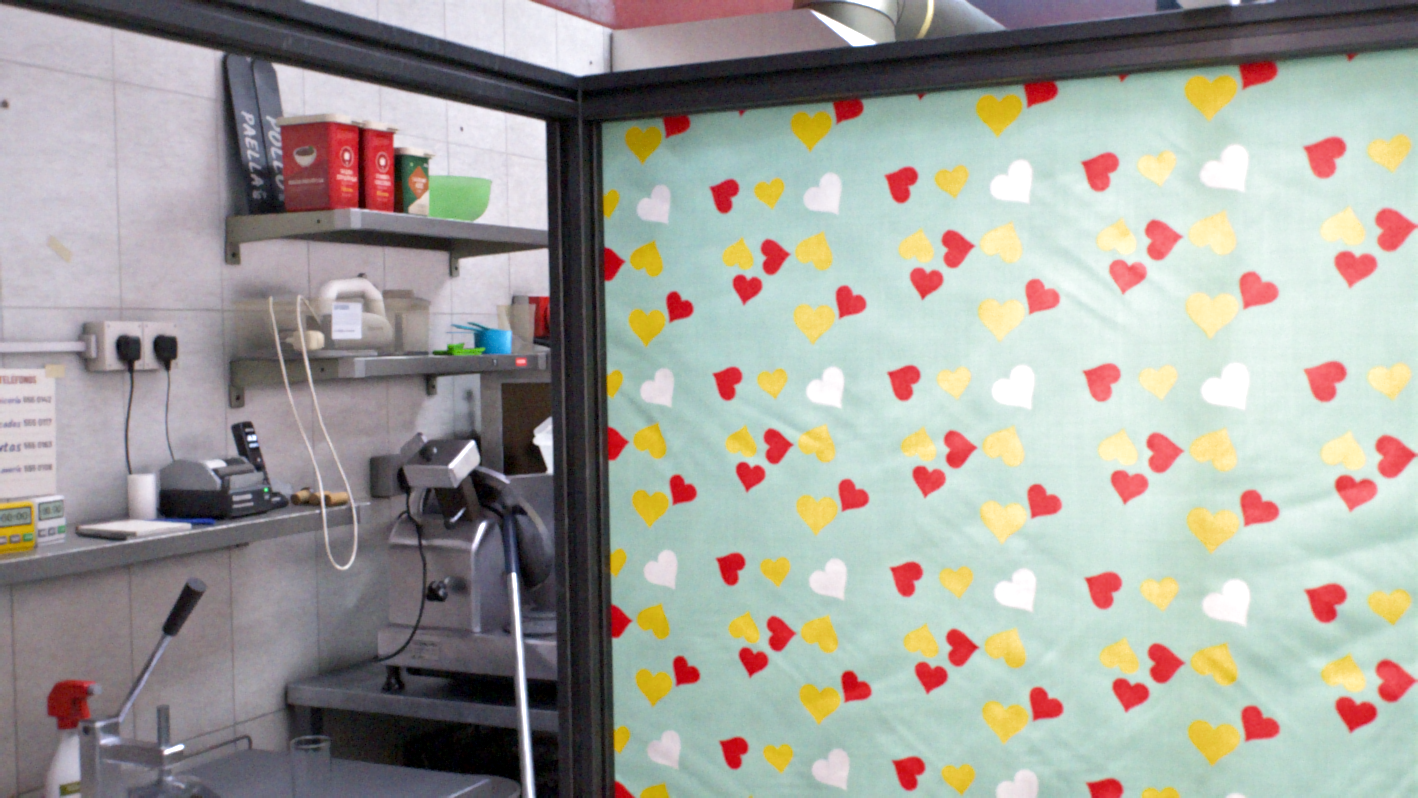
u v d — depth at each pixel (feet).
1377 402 3.862
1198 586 4.078
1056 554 4.246
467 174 12.139
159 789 7.184
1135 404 4.132
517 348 11.252
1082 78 4.144
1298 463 3.952
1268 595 3.999
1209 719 4.080
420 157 10.275
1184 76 4.039
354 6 10.892
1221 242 4.015
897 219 4.412
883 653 4.488
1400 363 3.835
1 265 8.252
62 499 7.782
